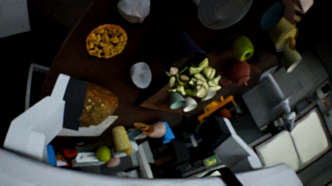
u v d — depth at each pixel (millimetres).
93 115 412
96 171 2739
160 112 780
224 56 545
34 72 1111
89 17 266
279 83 3248
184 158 4331
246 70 554
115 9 275
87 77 404
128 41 358
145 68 416
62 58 316
